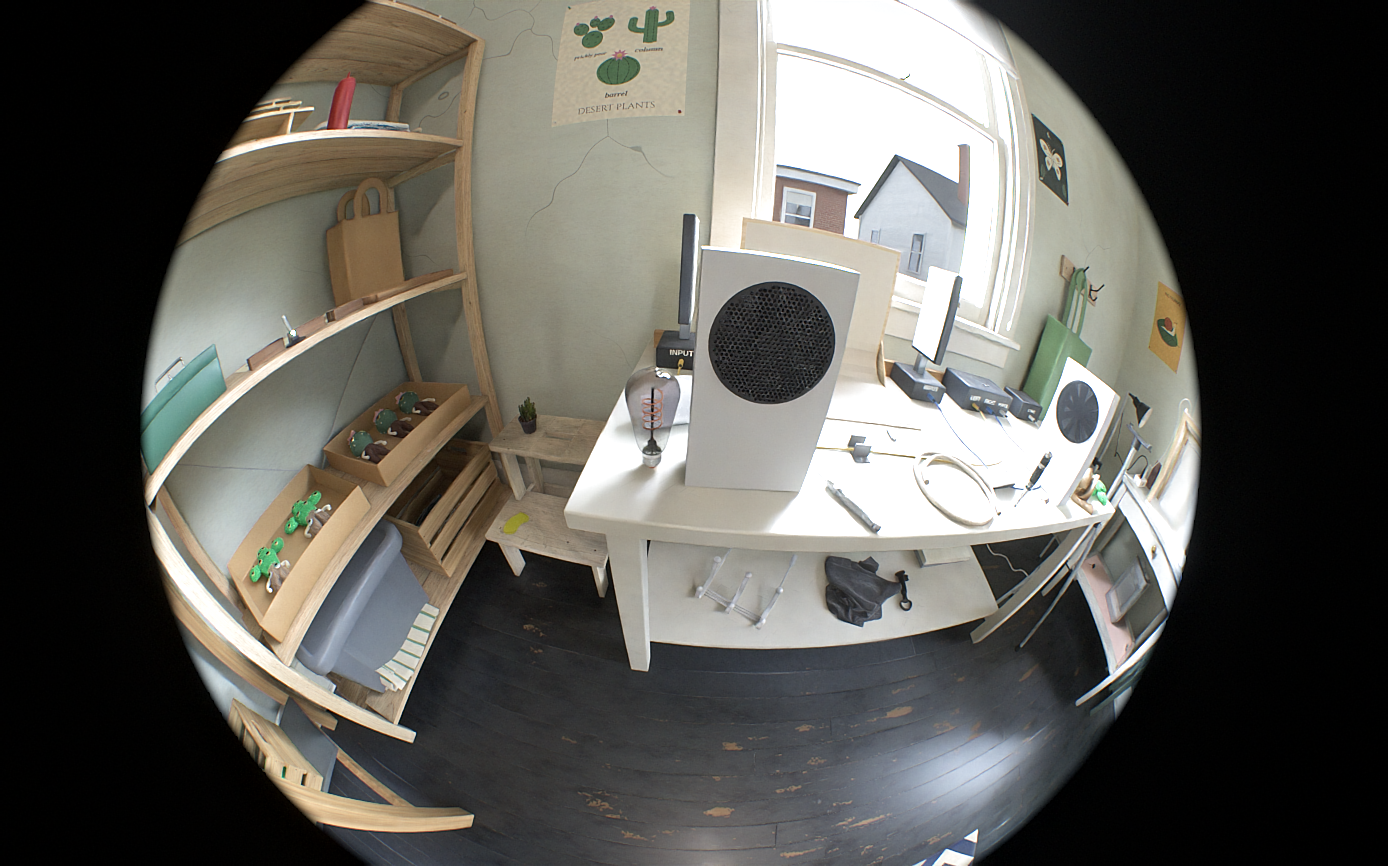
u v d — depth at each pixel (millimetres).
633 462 452
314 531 432
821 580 918
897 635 720
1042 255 515
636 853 318
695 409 353
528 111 564
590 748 589
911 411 626
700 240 772
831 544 357
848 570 909
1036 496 377
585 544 922
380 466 595
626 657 842
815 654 836
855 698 684
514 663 773
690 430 368
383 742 396
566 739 602
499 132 598
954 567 889
